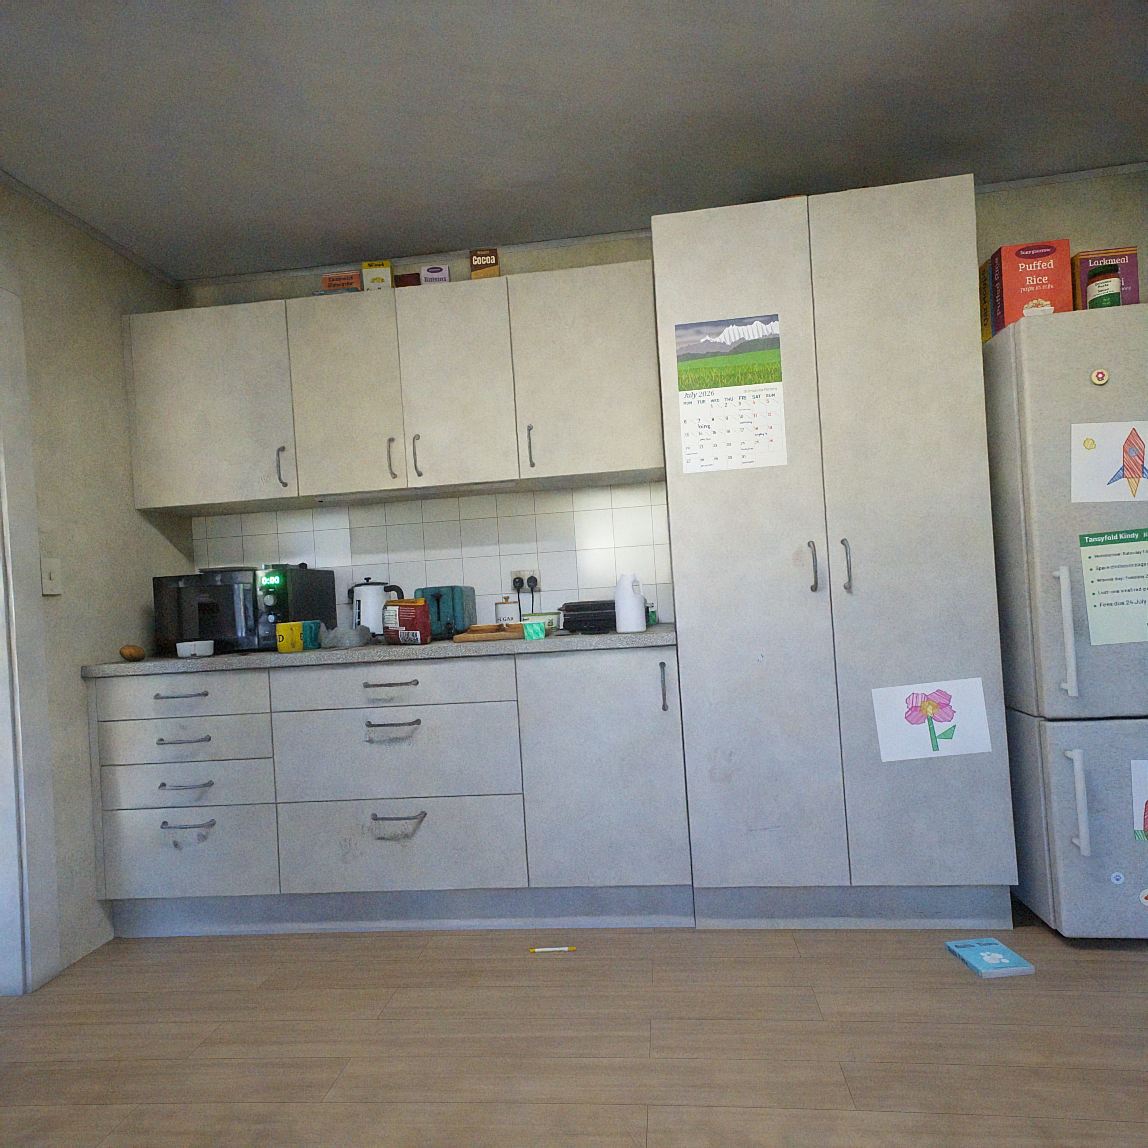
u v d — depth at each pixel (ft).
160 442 8.958
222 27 5.827
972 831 7.021
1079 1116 4.775
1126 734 6.641
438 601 8.592
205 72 6.283
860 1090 5.082
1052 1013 5.843
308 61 6.211
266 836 7.884
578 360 8.386
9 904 7.206
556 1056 5.629
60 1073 5.914
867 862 7.128
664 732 7.407
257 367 8.818
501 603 9.057
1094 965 6.500
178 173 7.649
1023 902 7.454
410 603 7.936
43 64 6.137
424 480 8.593
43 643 7.543
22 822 7.234
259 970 7.297
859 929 7.336
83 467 8.276
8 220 7.587
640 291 8.305
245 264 9.656
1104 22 6.433
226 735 7.932
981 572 7.004
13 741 7.217
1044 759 6.809
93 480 8.404
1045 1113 4.809
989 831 7.004
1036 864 7.117
